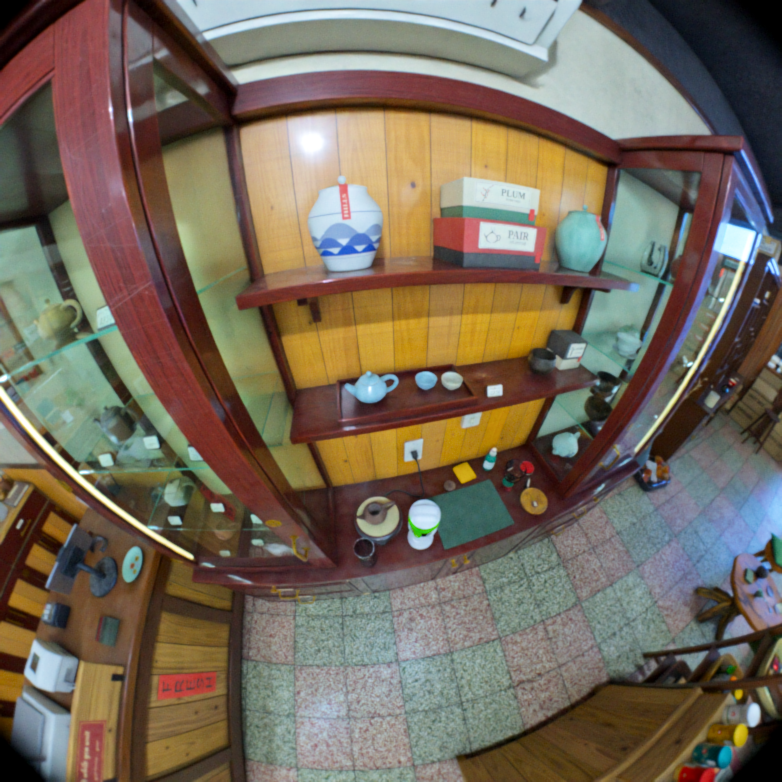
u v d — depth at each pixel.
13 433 0.165
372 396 0.551
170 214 0.162
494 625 0.967
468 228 0.345
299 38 0.180
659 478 1.428
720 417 1.819
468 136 0.356
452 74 0.283
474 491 0.919
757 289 0.564
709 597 0.531
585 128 0.304
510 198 0.332
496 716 0.547
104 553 0.521
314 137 0.323
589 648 0.705
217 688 0.517
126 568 0.504
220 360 0.271
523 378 0.646
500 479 0.955
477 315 0.625
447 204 0.395
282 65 0.230
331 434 0.523
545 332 0.703
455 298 0.585
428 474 1.010
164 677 0.343
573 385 0.608
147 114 0.091
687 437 1.284
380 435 0.833
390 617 1.070
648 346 0.446
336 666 0.835
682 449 1.632
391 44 0.222
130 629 0.346
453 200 0.367
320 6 0.125
